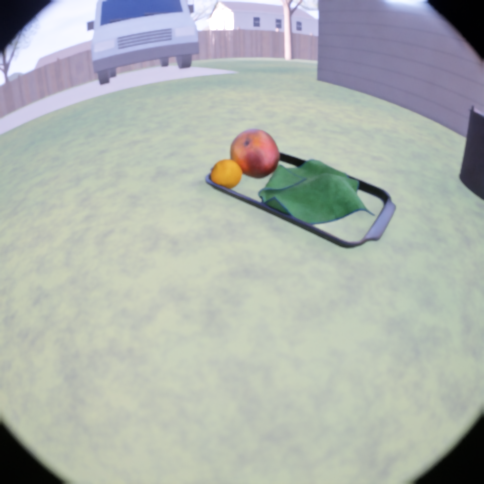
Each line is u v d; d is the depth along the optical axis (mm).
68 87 9886
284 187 602
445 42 1063
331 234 450
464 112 1220
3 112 8638
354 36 1872
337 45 2136
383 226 465
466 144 635
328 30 2133
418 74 1462
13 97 8519
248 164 589
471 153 605
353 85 2206
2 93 7987
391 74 1720
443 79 1265
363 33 1754
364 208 510
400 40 1440
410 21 1232
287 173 667
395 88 1753
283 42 12542
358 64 2015
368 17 1589
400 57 1539
